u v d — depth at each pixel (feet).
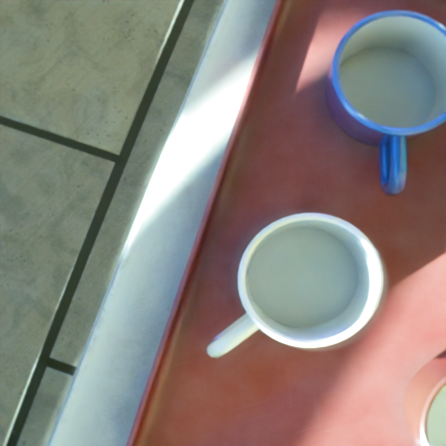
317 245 2.368
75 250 4.790
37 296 4.785
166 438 2.377
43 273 4.789
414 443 2.363
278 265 2.369
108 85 4.809
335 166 2.390
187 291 2.379
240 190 2.393
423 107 2.374
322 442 2.368
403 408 2.347
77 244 4.791
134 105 4.802
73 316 4.779
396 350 2.372
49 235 4.795
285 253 2.369
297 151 2.393
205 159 2.414
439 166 2.385
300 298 2.365
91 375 2.402
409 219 2.382
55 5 4.829
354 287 2.363
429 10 2.398
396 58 2.379
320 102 2.396
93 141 4.800
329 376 2.373
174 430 2.377
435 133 2.387
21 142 4.815
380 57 2.380
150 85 4.812
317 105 2.396
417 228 2.381
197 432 2.375
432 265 2.377
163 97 4.806
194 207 2.411
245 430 2.373
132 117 4.803
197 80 2.423
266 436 2.372
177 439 2.376
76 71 4.815
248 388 2.376
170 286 2.405
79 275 4.788
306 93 2.398
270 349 2.379
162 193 2.413
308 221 2.135
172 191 2.413
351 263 2.365
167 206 2.412
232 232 2.390
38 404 4.766
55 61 4.819
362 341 2.374
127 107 4.803
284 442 2.370
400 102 2.375
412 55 2.372
